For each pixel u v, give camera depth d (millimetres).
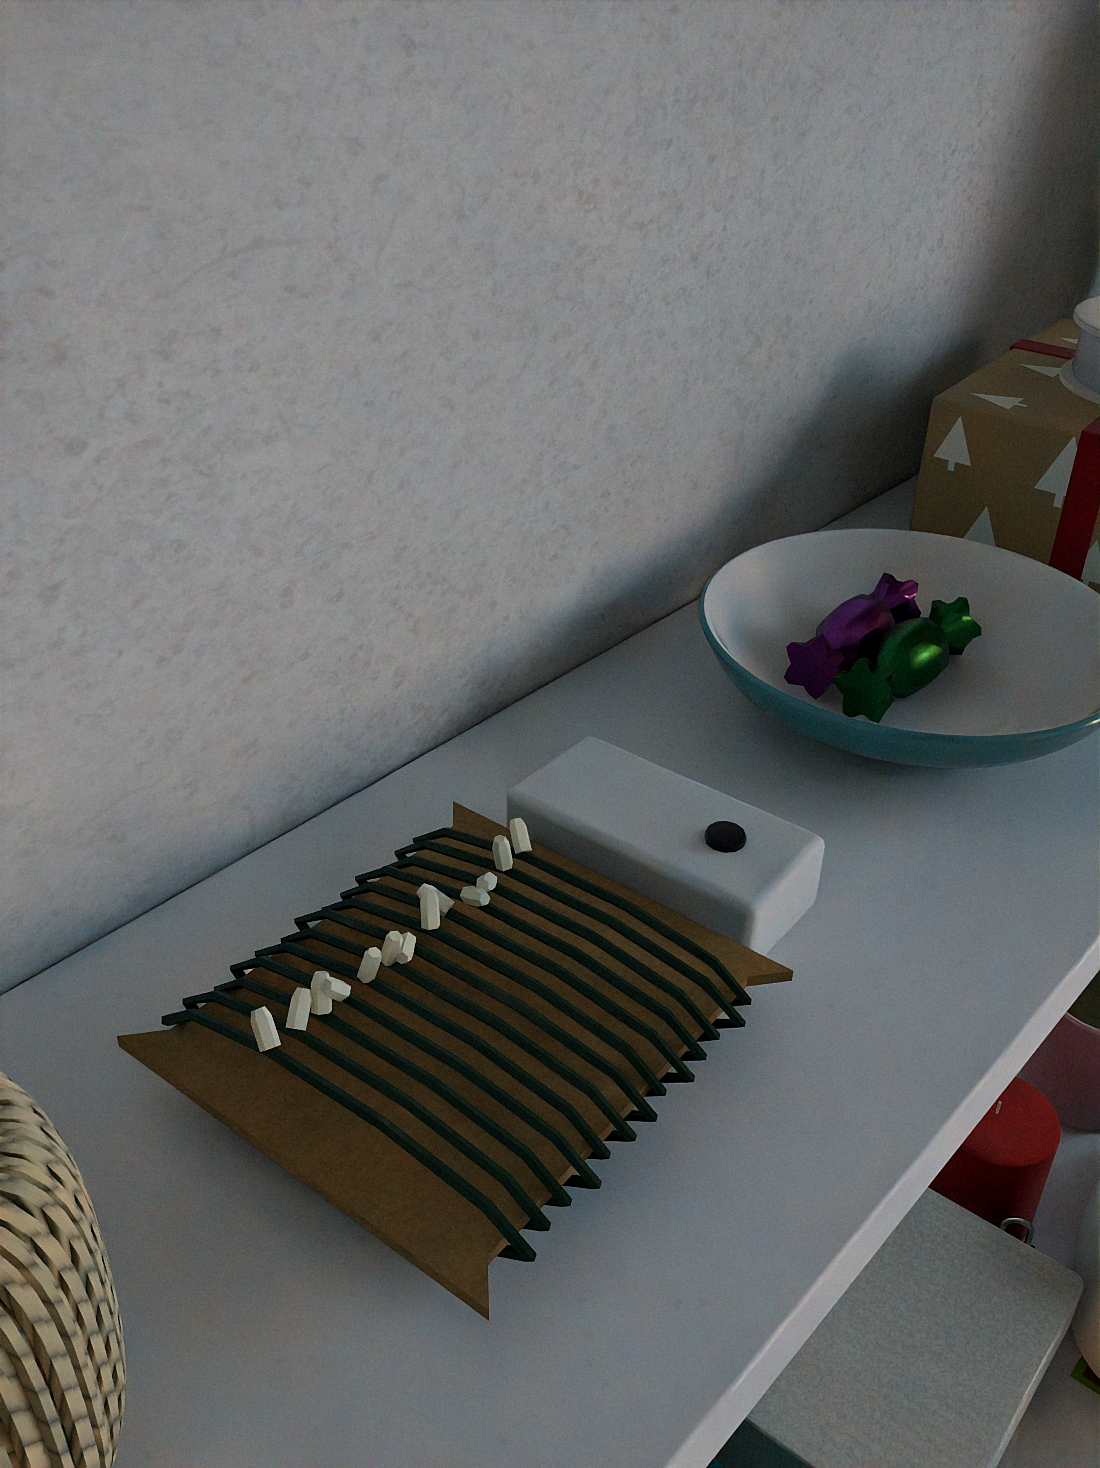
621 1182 267
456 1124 260
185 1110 280
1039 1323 611
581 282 367
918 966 321
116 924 327
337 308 306
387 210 307
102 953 318
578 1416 227
